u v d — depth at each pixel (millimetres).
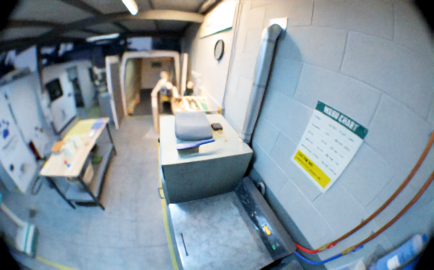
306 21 496
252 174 1169
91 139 1446
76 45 2792
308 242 566
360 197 344
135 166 2271
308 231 585
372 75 280
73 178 1339
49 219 763
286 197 791
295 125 720
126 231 1258
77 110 3765
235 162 1007
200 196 1111
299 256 557
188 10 2031
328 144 524
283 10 606
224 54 1481
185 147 856
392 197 182
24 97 879
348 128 422
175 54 3716
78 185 1208
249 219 915
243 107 1234
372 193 291
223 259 622
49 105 1560
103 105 3125
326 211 503
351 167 409
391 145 234
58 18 725
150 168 2312
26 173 869
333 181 489
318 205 557
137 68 5240
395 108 209
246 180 1050
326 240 454
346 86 408
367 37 240
